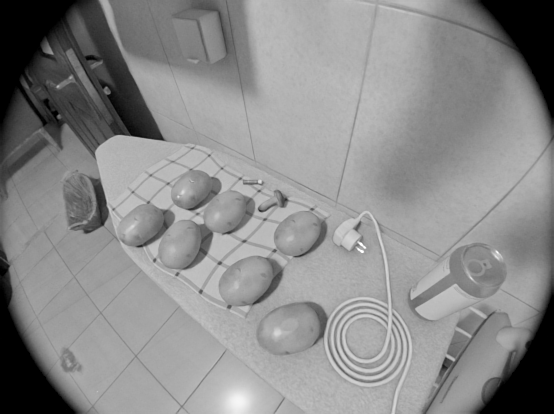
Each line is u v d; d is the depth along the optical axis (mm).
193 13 398
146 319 1216
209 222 452
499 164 299
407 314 384
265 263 396
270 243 472
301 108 451
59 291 1316
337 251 455
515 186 302
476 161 318
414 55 278
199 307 412
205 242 481
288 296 415
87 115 869
